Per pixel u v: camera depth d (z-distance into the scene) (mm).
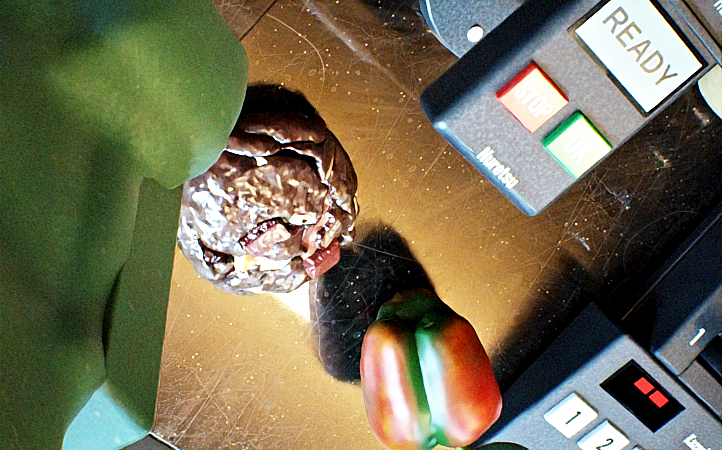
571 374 907
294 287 795
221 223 754
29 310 89
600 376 911
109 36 106
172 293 805
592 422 936
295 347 856
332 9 761
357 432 907
